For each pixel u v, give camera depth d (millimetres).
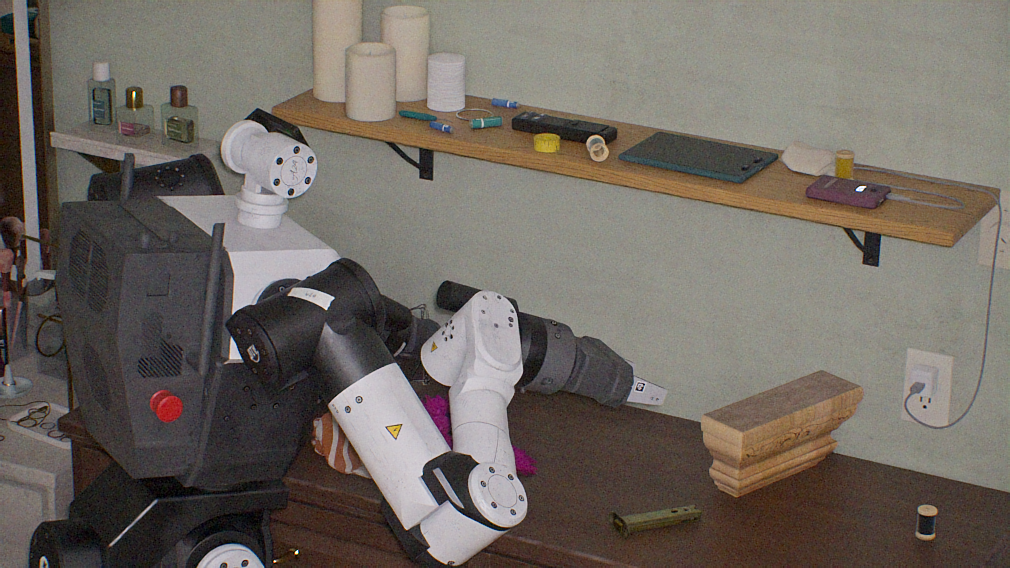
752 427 3464
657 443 3708
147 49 4078
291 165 2912
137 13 4064
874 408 3673
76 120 4195
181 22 4029
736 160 3524
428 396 3690
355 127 3682
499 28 3759
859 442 3703
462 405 2867
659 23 3633
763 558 3377
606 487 3568
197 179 3130
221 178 4093
